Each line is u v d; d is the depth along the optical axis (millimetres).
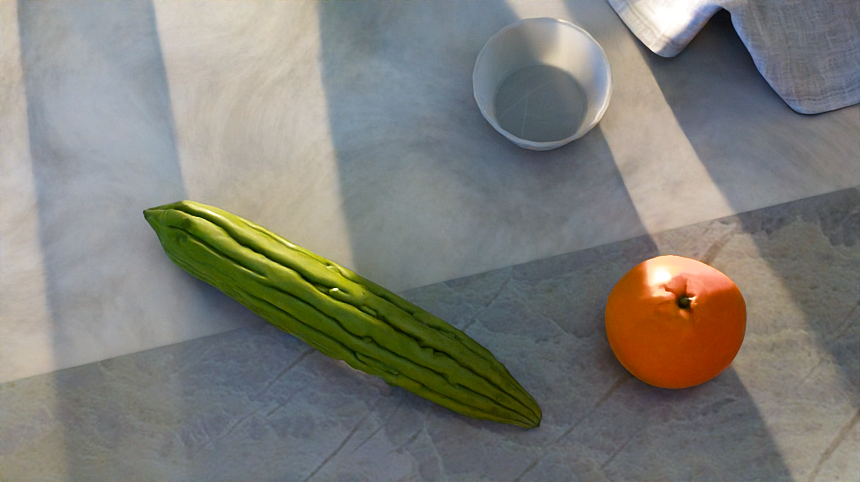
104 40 916
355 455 854
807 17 916
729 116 905
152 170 896
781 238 885
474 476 851
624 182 895
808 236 886
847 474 852
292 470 852
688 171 897
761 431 858
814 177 896
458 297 876
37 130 902
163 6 921
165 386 863
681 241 885
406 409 860
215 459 853
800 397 863
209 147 899
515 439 856
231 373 865
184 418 859
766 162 898
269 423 858
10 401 861
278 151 899
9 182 894
